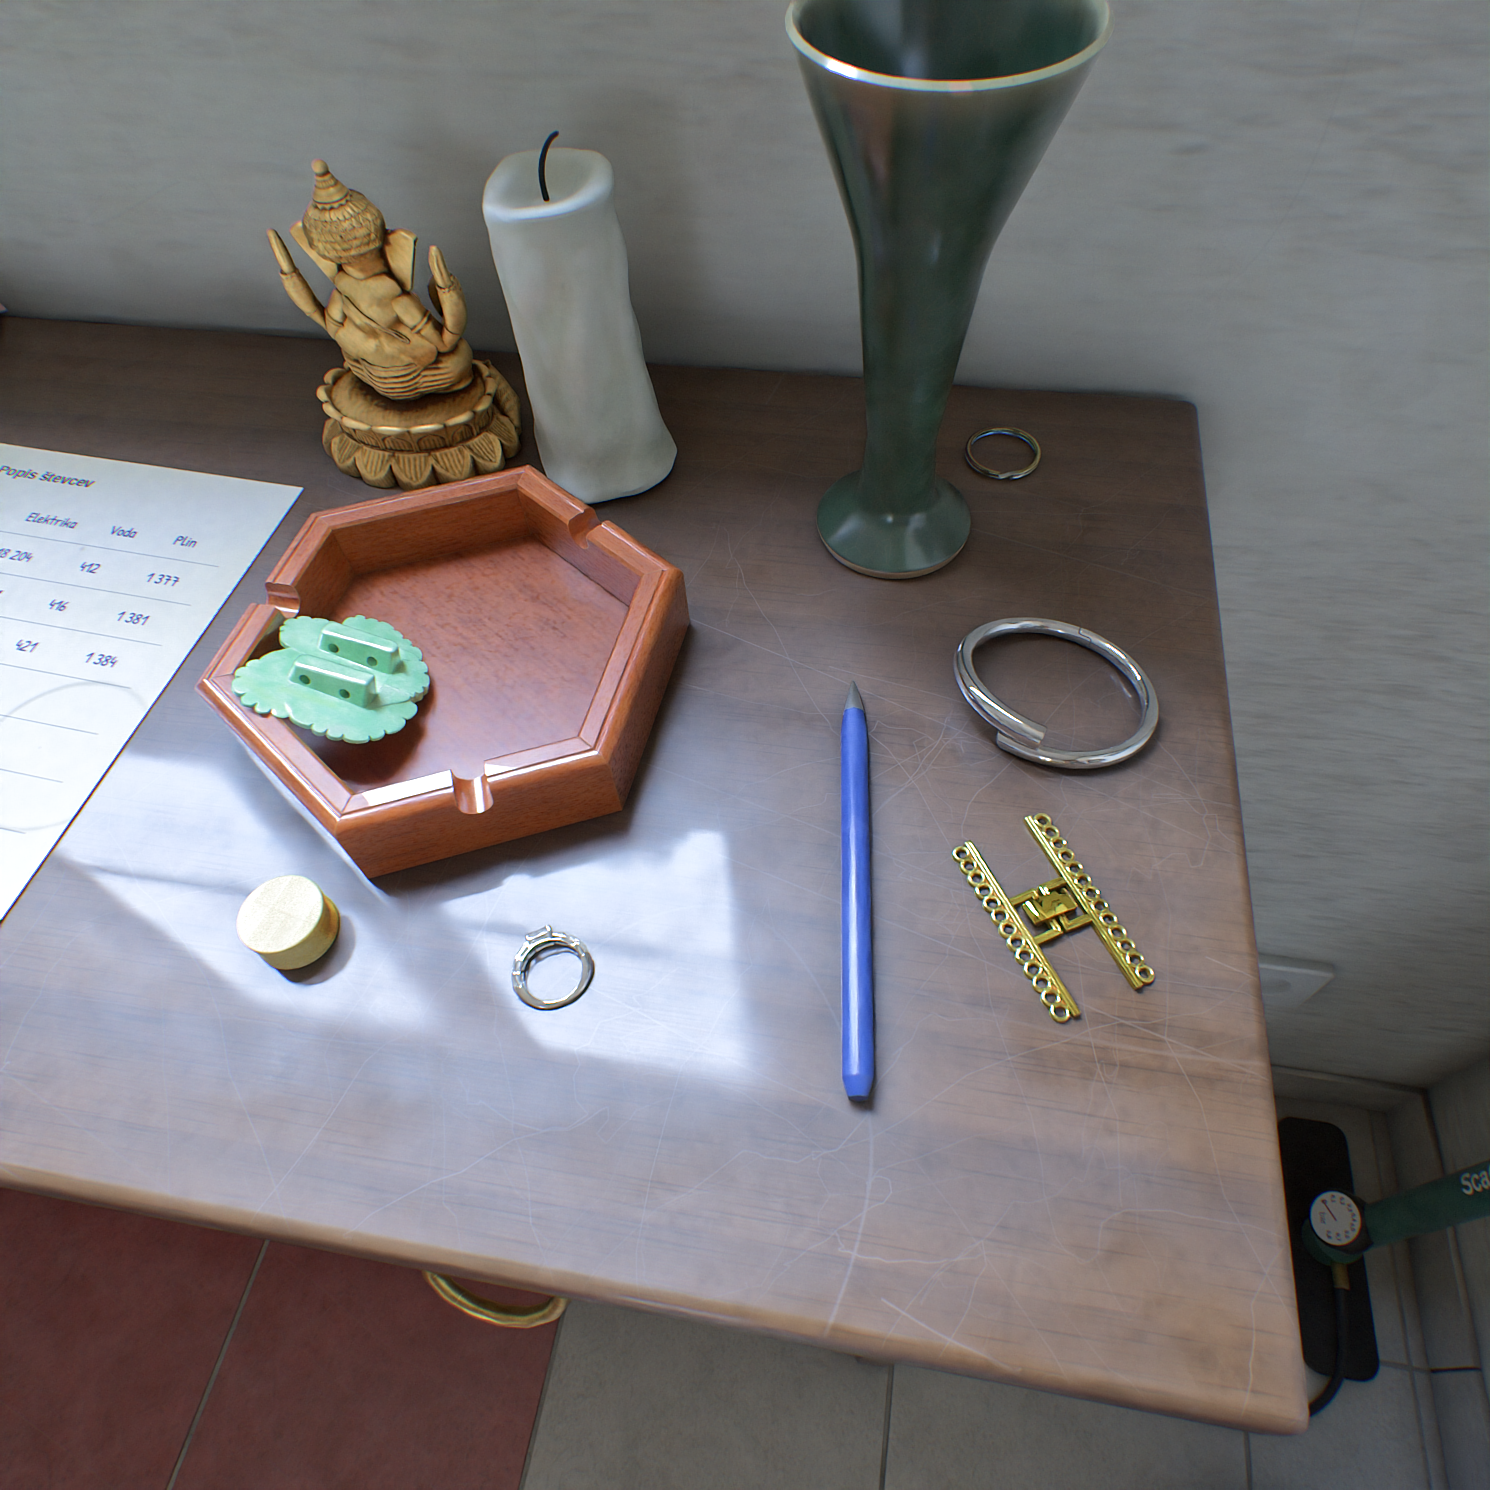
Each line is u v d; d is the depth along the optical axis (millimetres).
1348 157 341
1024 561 374
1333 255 368
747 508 396
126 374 461
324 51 369
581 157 328
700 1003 285
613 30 347
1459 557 471
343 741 333
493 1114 270
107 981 296
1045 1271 244
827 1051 276
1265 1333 235
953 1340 237
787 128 364
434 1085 275
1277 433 433
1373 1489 912
